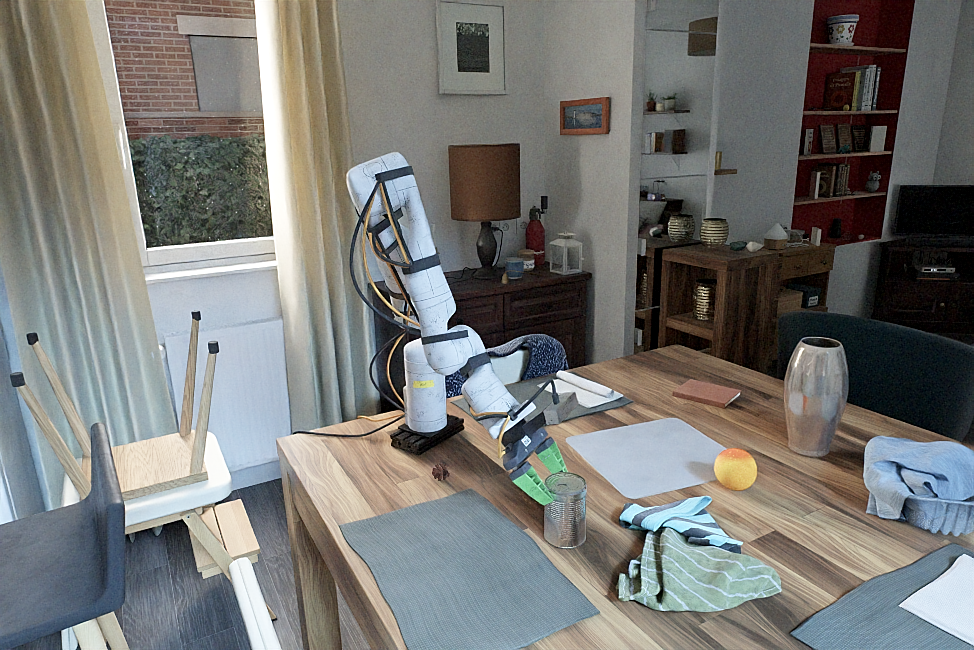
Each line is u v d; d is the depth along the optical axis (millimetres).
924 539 1138
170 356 2516
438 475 1369
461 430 1604
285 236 2534
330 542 1221
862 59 4641
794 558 1098
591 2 2771
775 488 1312
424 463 1453
